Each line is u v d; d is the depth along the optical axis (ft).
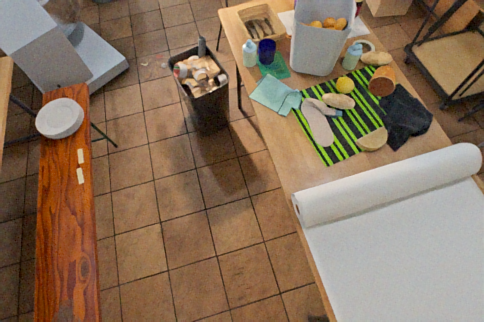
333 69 4.253
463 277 2.912
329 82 4.124
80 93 5.407
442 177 3.185
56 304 3.758
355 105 3.926
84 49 7.511
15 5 5.311
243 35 4.649
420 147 3.615
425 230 3.144
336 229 3.187
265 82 4.158
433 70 6.624
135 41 8.175
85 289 3.833
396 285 2.905
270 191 5.968
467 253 3.017
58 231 4.208
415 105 3.851
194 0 8.935
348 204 3.054
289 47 4.489
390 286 2.903
